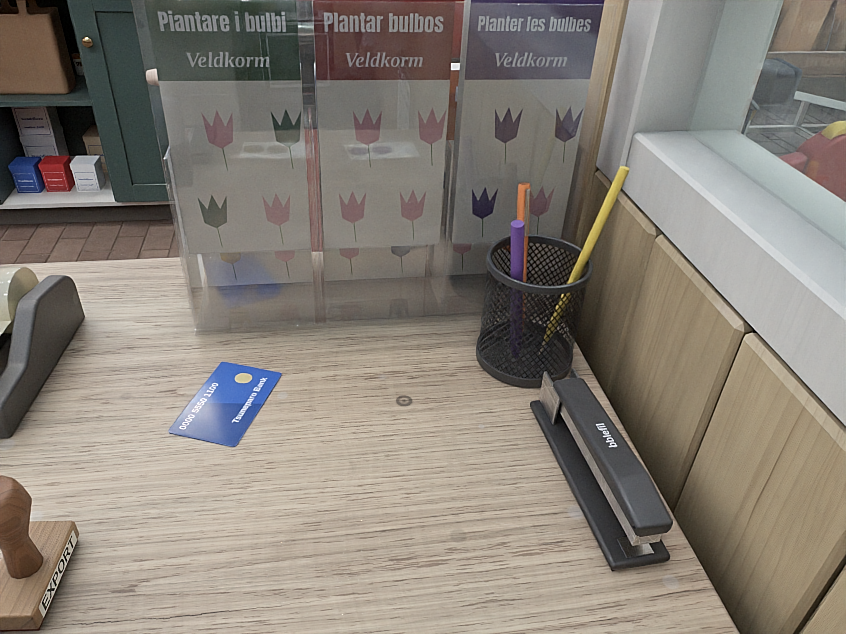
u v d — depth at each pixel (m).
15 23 2.274
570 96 0.524
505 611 0.386
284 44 0.471
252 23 0.460
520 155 0.546
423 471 0.470
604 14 0.557
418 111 0.512
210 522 0.428
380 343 0.587
